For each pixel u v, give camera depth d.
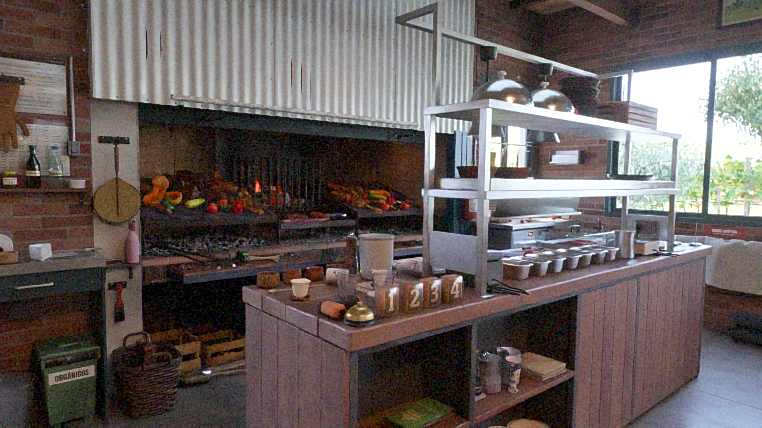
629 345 2.572
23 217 2.598
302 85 3.542
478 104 1.717
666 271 2.836
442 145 4.715
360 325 1.372
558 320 2.275
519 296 1.838
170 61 2.939
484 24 4.915
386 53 4.028
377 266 1.987
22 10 2.540
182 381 3.062
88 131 2.766
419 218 4.992
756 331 3.965
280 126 3.701
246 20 3.228
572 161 5.248
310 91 3.590
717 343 4.015
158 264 3.052
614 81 4.980
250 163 4.489
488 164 1.716
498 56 5.092
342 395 1.371
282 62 3.429
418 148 4.969
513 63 5.268
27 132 2.537
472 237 1.769
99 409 2.691
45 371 2.421
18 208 2.581
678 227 4.573
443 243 1.880
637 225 2.958
